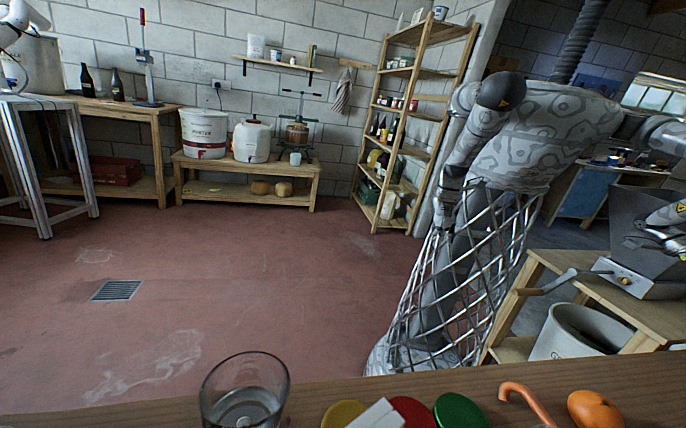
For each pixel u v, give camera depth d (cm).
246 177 302.4
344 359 131.1
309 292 170.5
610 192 82.6
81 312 134.8
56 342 119.8
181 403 35.6
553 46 305.6
